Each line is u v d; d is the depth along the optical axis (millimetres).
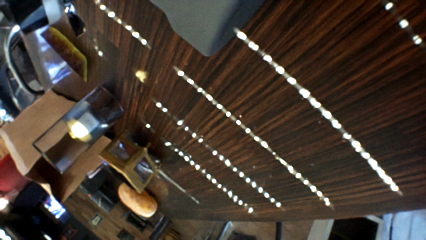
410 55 135
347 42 158
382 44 143
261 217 491
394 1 120
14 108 2036
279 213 427
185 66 283
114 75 408
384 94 166
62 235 10500
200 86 294
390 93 162
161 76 326
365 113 188
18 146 565
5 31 1589
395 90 158
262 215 480
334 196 295
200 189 578
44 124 623
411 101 155
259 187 395
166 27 253
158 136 486
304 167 289
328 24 158
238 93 264
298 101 224
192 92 312
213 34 117
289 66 203
